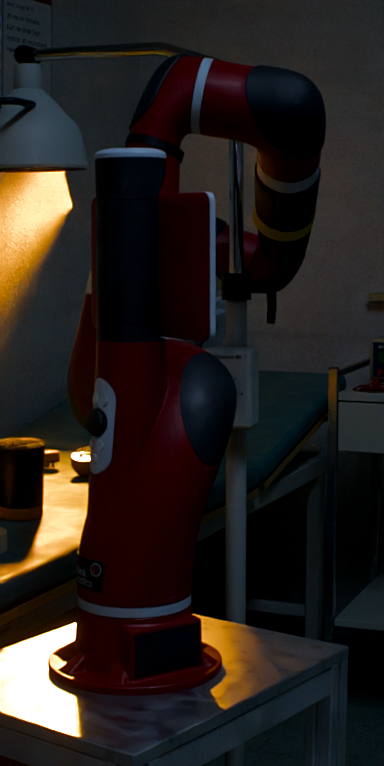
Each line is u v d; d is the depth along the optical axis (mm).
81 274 3177
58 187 3052
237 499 1999
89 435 2781
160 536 1453
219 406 1485
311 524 2960
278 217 1838
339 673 1599
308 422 2771
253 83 1643
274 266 1966
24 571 1751
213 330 1398
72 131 2001
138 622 1463
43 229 3001
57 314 3081
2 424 2882
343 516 3304
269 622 3413
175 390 1484
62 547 1875
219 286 2047
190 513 1467
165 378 1482
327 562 2742
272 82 1641
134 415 1455
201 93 1652
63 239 3088
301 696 1525
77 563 1504
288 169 1732
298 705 1521
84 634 1492
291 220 1841
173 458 1456
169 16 3346
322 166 3221
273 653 1582
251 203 3312
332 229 3229
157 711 1387
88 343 1649
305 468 2840
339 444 2705
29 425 2877
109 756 1286
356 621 2734
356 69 3153
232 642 1627
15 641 2970
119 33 3286
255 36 3253
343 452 3285
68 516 2079
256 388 1950
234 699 1423
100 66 3205
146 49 1959
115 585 1460
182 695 1437
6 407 2894
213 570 3477
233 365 1922
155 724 1349
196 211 1391
